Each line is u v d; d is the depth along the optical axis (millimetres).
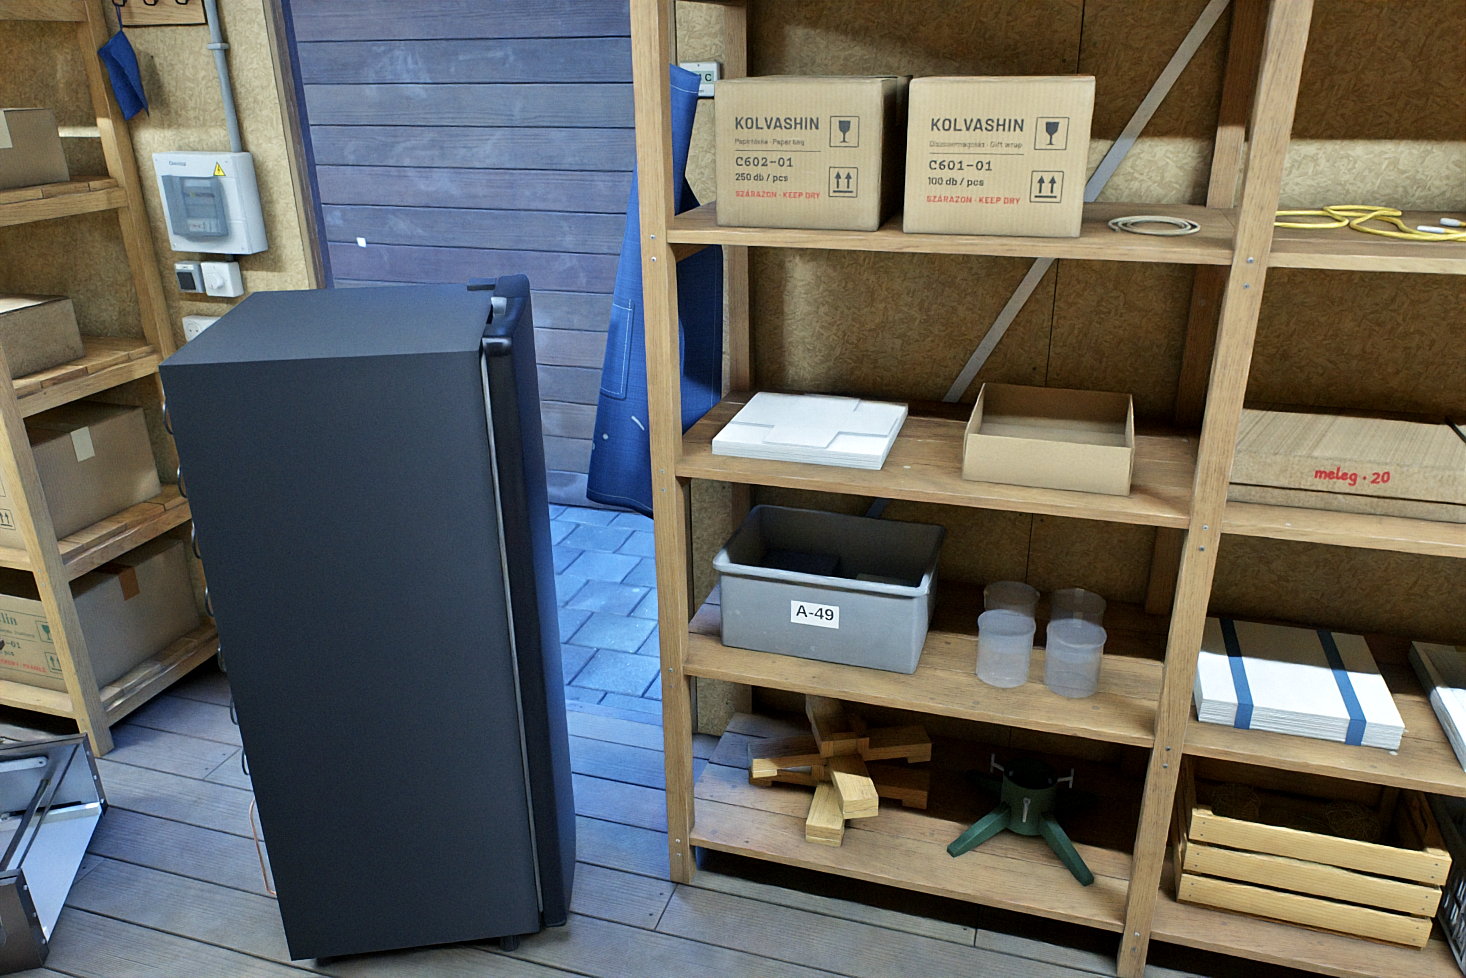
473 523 1695
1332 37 1764
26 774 2337
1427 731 1791
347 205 3861
